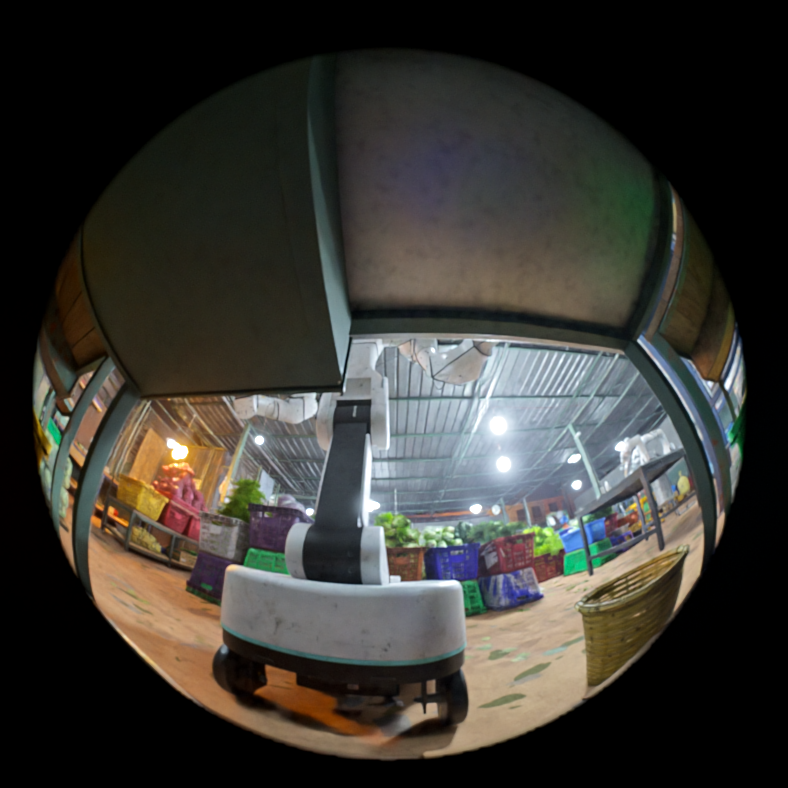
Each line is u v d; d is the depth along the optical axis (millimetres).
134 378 265
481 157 187
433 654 236
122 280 141
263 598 289
